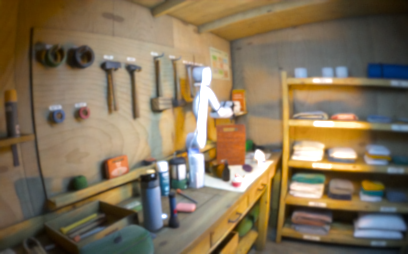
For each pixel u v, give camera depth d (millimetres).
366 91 1728
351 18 1651
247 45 2381
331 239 1783
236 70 2514
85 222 983
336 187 1792
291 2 1421
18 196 829
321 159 1893
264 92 2376
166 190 1349
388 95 1584
